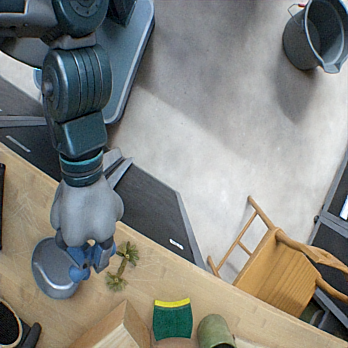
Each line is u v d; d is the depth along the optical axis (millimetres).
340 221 1468
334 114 1630
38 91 1234
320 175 1680
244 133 1524
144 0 1062
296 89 1546
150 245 547
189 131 1455
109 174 883
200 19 1360
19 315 503
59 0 217
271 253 1175
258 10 1416
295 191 1658
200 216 1551
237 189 1572
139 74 1345
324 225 1589
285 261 1199
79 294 528
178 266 565
